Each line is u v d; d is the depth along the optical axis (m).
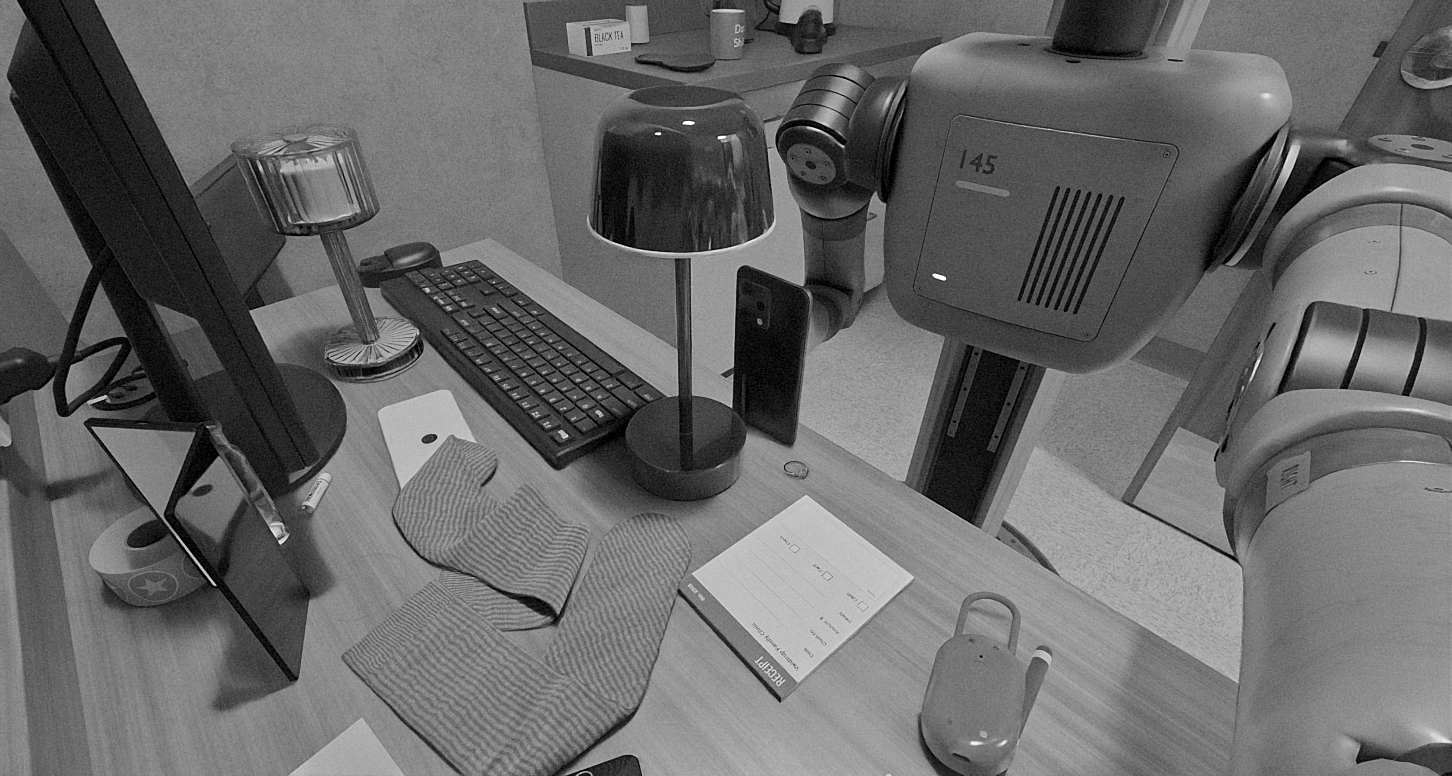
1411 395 0.231
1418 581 0.104
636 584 0.454
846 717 0.382
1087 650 0.418
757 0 1.989
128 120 0.264
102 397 0.626
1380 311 0.259
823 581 0.454
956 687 0.370
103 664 0.407
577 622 0.423
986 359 0.841
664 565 0.467
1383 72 0.960
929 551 0.483
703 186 0.360
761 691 0.394
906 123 0.589
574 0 1.579
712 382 0.661
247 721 0.378
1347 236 0.368
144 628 0.428
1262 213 0.464
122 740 0.369
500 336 0.693
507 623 0.428
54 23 0.239
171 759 0.361
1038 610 0.442
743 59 1.455
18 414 0.561
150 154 0.273
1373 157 0.435
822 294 0.868
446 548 0.468
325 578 0.461
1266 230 0.491
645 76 1.308
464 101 1.519
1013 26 1.923
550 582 0.437
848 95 0.625
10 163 1.051
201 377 0.641
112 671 0.403
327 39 1.279
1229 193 0.478
